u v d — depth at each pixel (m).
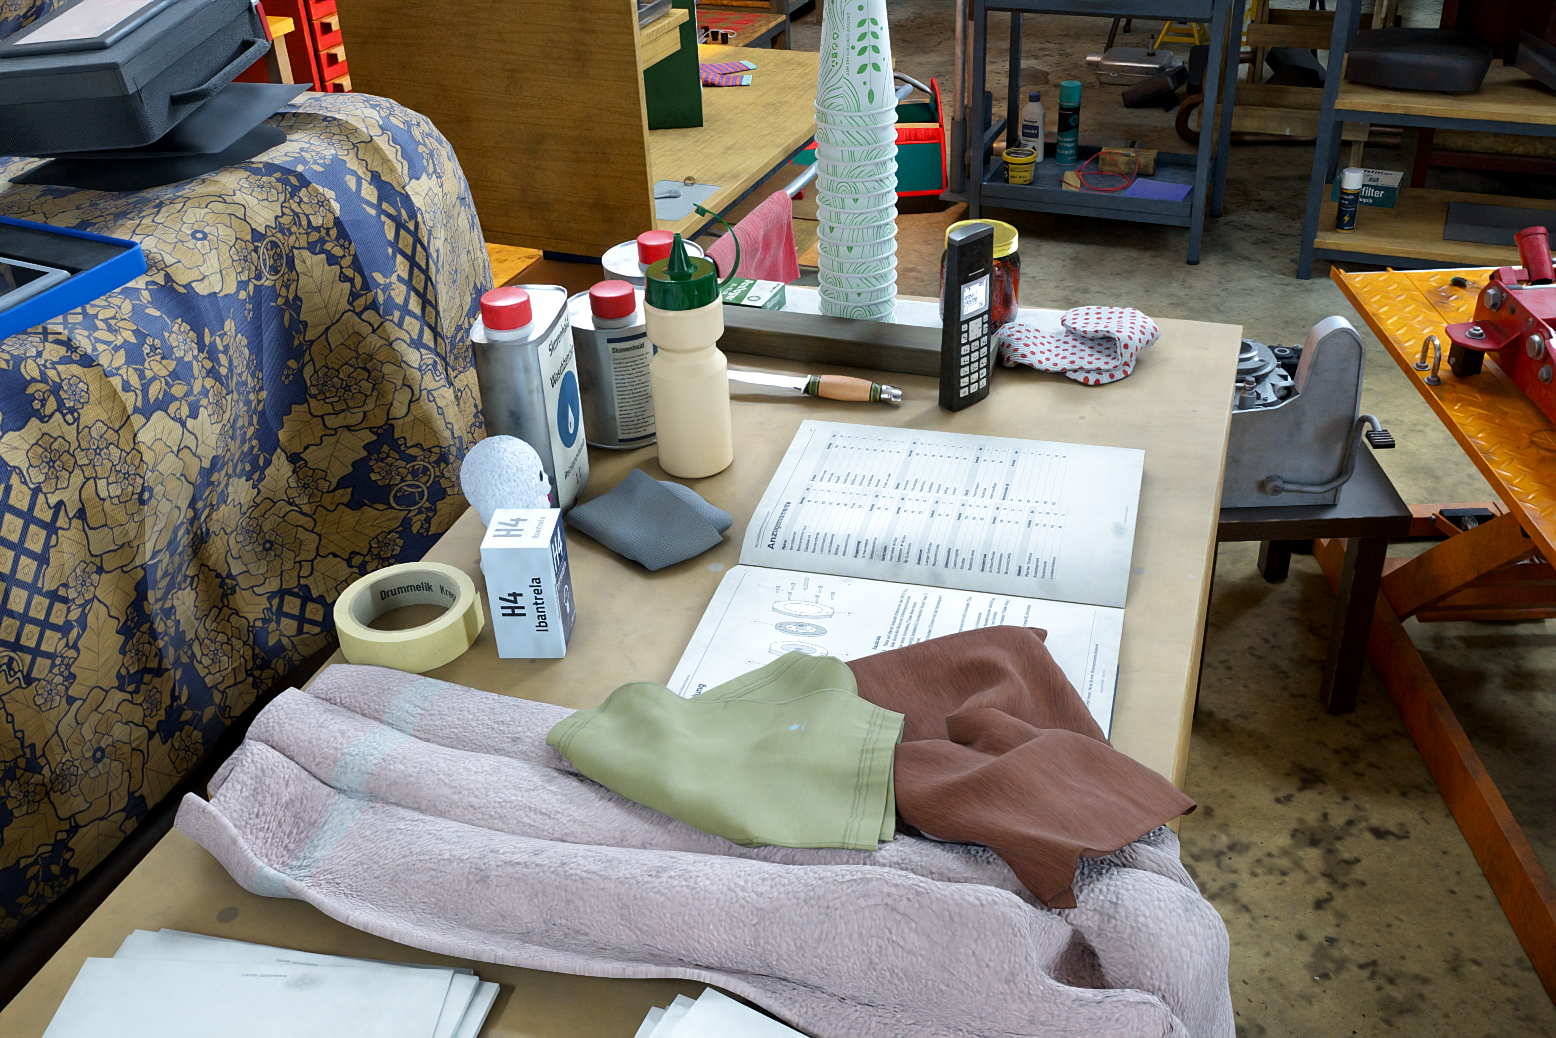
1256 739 2.571
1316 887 2.282
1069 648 1.057
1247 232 4.467
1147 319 1.461
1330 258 4.108
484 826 0.933
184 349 1.201
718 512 1.214
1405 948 2.176
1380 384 3.628
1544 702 2.618
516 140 2.327
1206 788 2.475
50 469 1.111
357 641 1.079
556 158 2.314
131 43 1.277
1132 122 5.375
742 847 0.885
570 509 1.264
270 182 1.314
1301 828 2.388
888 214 1.471
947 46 6.327
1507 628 2.799
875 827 0.874
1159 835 0.898
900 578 1.158
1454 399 2.417
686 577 1.177
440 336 1.442
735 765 0.942
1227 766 2.517
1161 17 3.983
